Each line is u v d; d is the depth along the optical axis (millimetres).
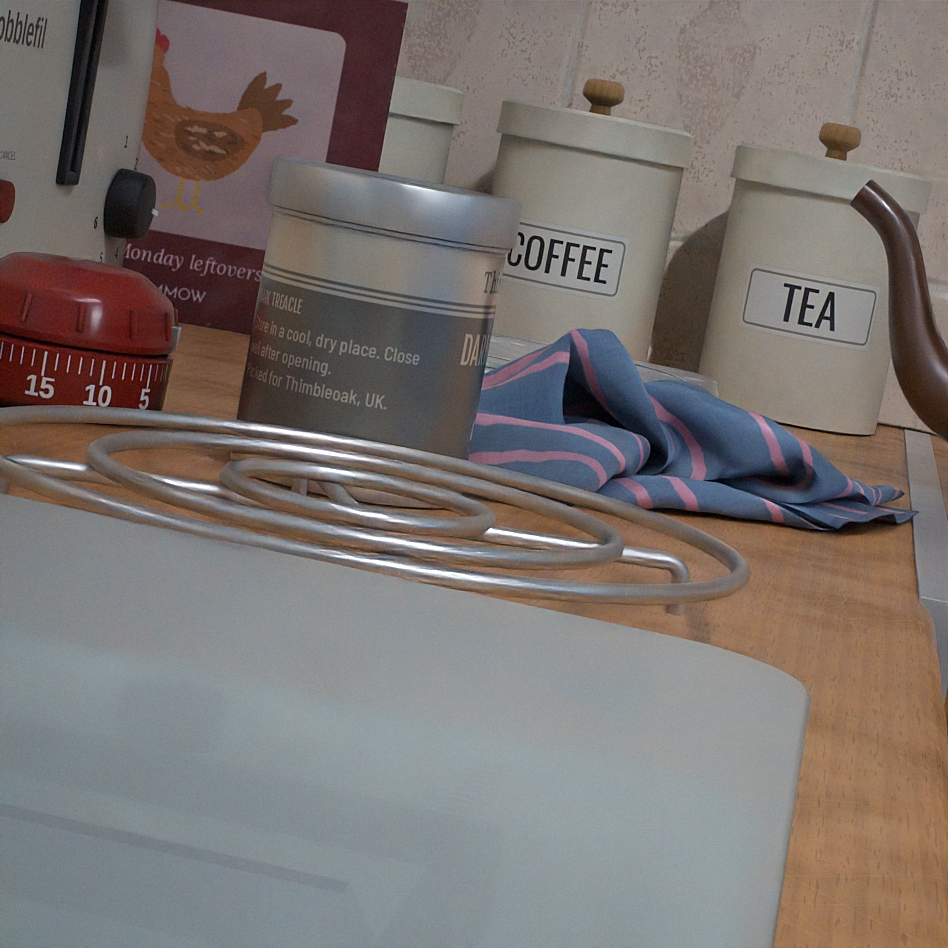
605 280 1286
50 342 808
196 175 1201
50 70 936
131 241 1202
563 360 879
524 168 1289
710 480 912
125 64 1025
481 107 1397
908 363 1092
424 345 756
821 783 510
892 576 819
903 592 789
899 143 1368
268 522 584
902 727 581
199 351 1100
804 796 496
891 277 1097
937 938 416
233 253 1209
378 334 751
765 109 1376
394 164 1299
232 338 1185
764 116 1377
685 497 864
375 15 1199
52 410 689
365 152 1208
